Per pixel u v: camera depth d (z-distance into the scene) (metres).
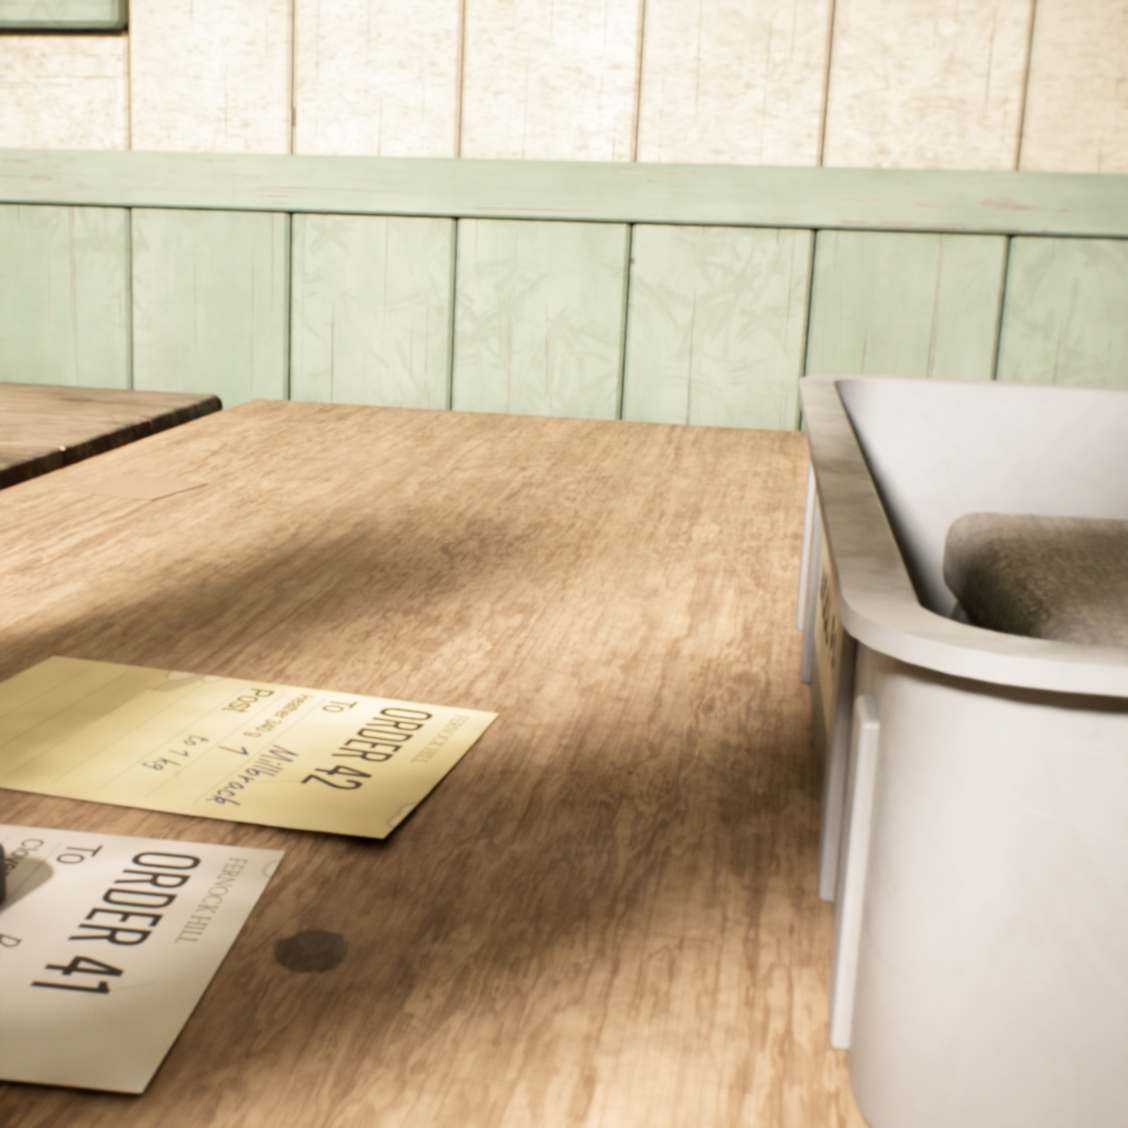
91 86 1.130
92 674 0.499
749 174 1.027
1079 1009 0.239
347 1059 0.285
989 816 0.237
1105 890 0.234
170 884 0.353
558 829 0.390
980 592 0.428
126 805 0.395
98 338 1.168
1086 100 0.975
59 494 0.778
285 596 0.600
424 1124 0.266
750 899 0.354
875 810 0.260
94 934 0.328
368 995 0.308
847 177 1.012
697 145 1.037
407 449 0.936
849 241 1.026
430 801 0.405
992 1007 0.242
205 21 1.100
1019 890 0.237
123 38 1.118
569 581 0.634
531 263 1.079
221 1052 0.286
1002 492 0.552
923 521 0.560
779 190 1.024
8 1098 0.271
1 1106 0.268
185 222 1.133
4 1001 0.300
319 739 0.446
